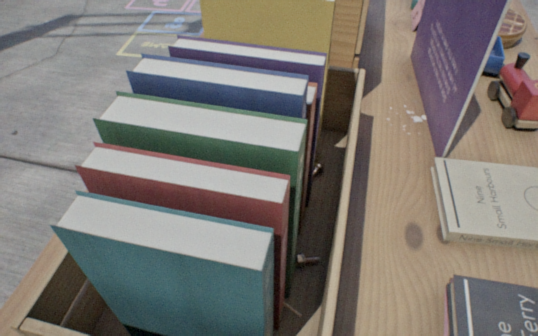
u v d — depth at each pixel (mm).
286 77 300
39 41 2316
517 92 611
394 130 628
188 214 251
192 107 293
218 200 255
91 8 2625
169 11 2577
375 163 576
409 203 524
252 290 243
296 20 412
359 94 490
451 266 457
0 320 410
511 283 398
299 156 267
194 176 260
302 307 412
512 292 391
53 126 1765
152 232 243
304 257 434
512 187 517
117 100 298
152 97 297
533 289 393
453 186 518
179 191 257
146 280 271
